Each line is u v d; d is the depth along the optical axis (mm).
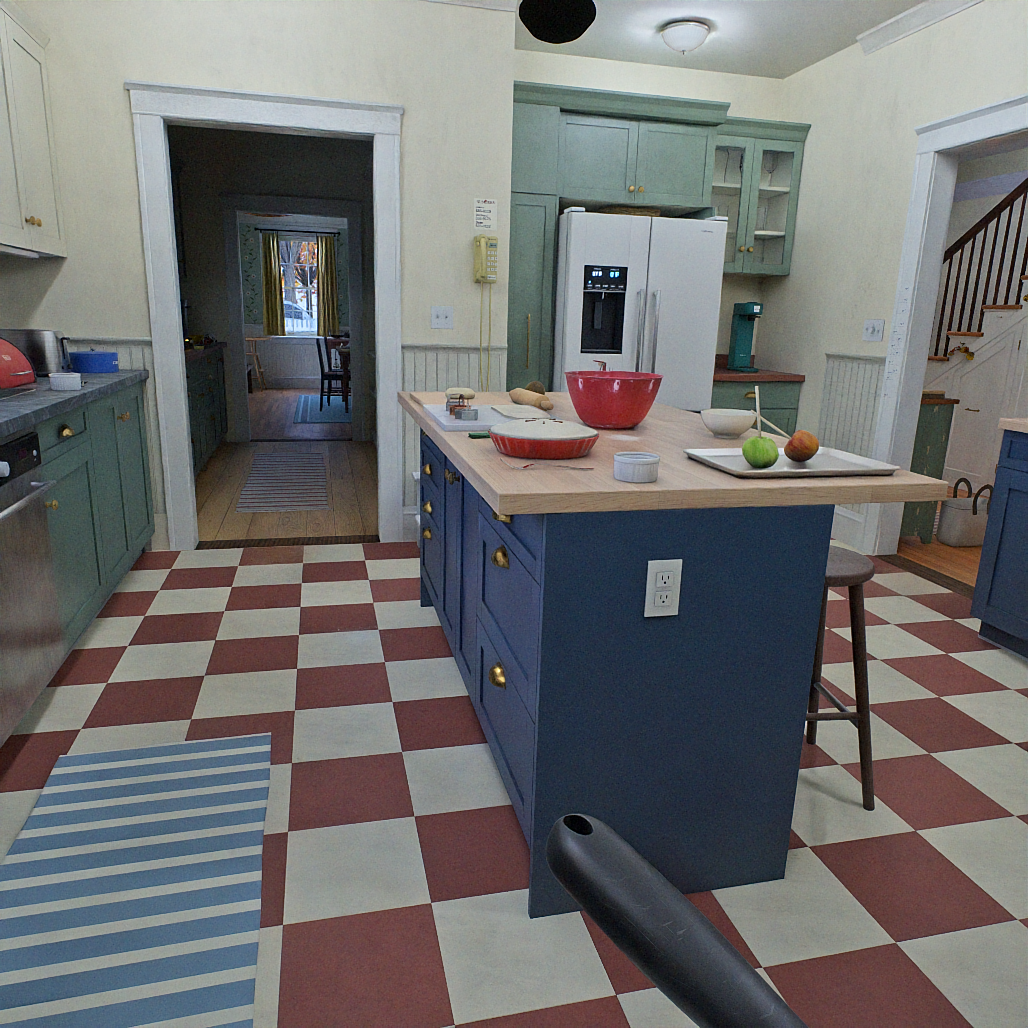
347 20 3633
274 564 3859
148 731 2315
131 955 1509
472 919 1633
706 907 1685
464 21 3750
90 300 3674
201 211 6798
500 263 4075
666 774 1626
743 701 1626
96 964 1486
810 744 2352
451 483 2289
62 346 3309
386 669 2762
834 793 2109
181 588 3493
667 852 1679
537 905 1633
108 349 3740
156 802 1976
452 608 2510
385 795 2042
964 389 6107
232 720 2390
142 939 1548
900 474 1677
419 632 3090
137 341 3751
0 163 2886
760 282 5314
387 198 3849
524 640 1637
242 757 2185
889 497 1583
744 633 1583
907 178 3983
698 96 4903
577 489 1436
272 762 2175
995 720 2529
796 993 1476
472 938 1583
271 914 1630
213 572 3716
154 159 3575
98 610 3183
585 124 4285
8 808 1945
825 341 4670
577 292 4227
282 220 11871
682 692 1584
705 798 1666
